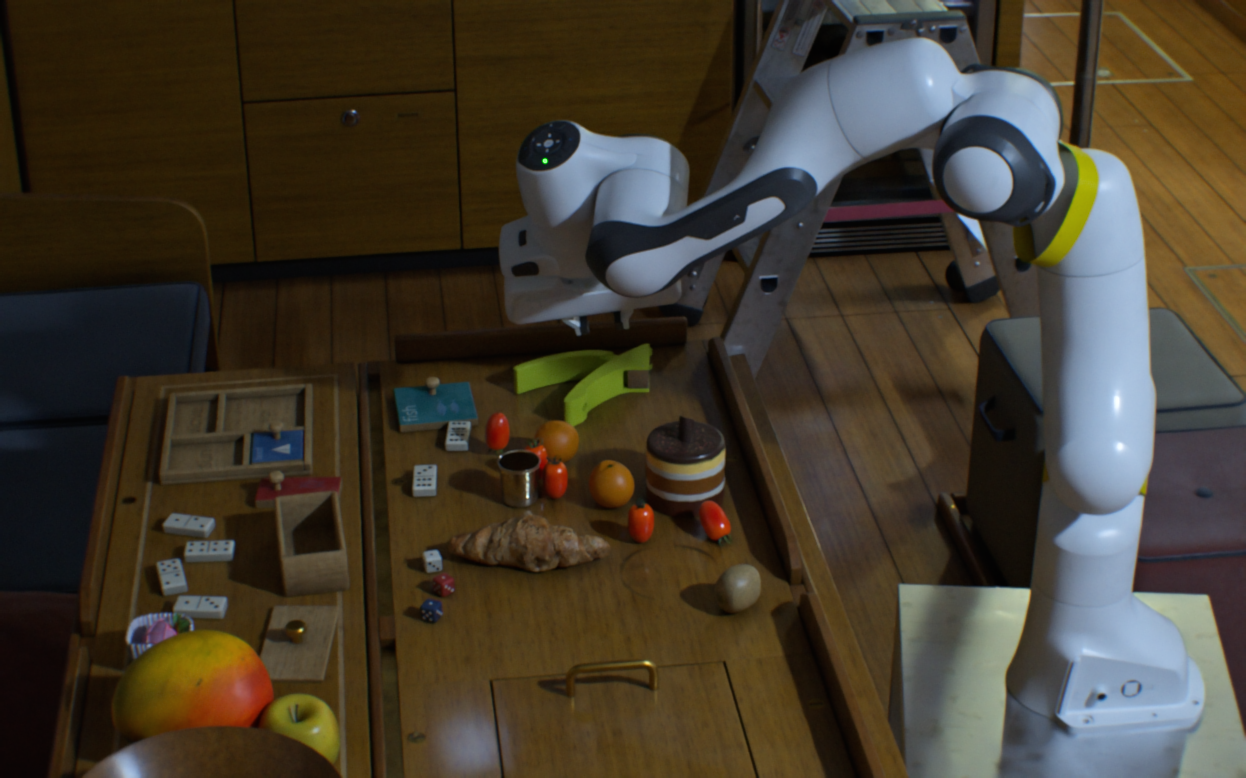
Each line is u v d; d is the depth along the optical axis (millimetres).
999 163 1927
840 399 3970
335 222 4337
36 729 2219
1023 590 2456
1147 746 2187
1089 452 2019
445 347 2553
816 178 2055
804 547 2232
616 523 2229
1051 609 2198
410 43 4174
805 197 2057
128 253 3444
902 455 3782
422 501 2270
